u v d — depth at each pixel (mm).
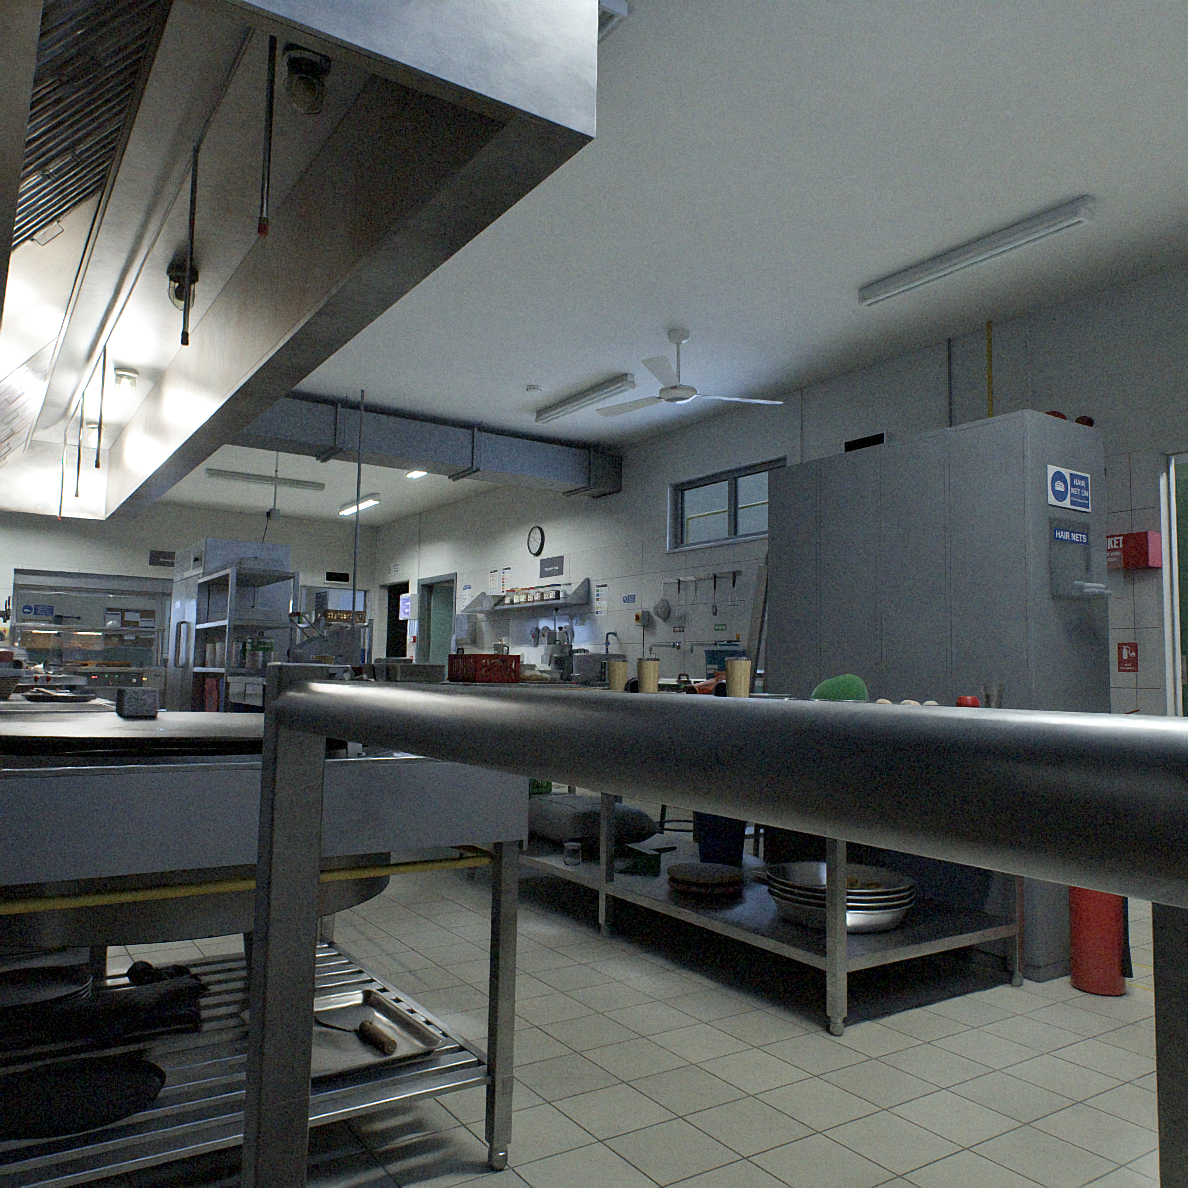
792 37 3127
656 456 8292
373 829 1658
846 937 2502
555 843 4136
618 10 2883
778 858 3890
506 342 6051
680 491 8132
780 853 3883
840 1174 1778
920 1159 1840
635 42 3167
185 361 4743
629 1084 2154
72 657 13941
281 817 441
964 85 3360
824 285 5083
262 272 3528
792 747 171
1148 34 3079
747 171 3957
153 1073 1750
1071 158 3812
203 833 1506
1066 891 3047
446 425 8106
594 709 229
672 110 3542
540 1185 1719
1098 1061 2338
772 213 4310
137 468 5891
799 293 5194
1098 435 3322
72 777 1411
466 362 6455
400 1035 1959
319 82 2513
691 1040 2422
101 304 4323
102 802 1431
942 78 3324
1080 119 3548
